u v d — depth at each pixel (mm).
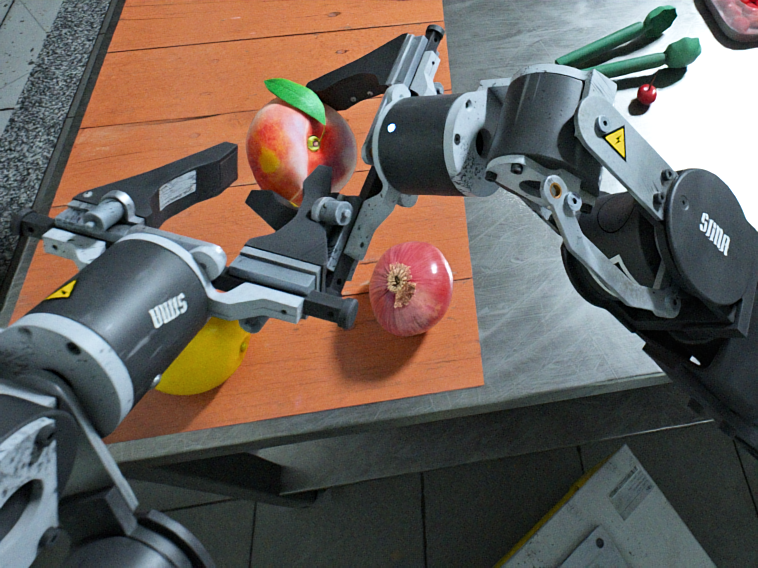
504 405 445
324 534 1056
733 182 545
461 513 1077
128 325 232
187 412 423
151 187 322
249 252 289
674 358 307
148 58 628
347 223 316
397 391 433
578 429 943
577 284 320
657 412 959
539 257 498
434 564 1032
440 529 1062
